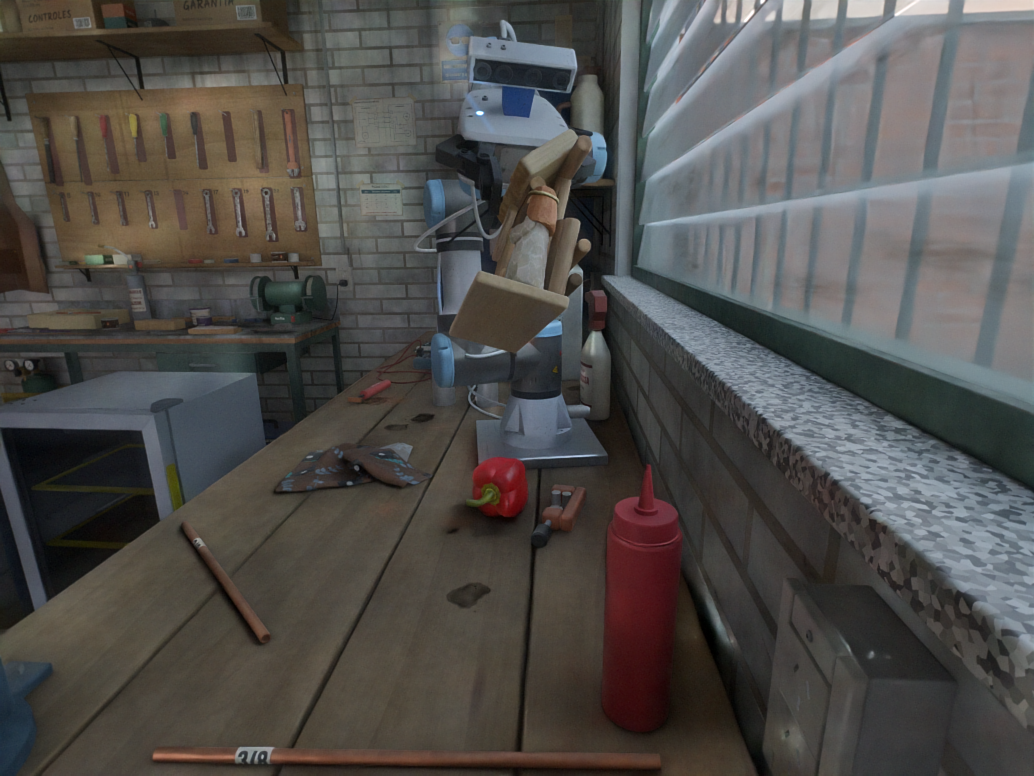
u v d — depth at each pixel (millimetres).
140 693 469
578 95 1568
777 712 299
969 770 222
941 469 268
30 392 2926
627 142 1532
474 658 502
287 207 2745
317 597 592
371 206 2734
